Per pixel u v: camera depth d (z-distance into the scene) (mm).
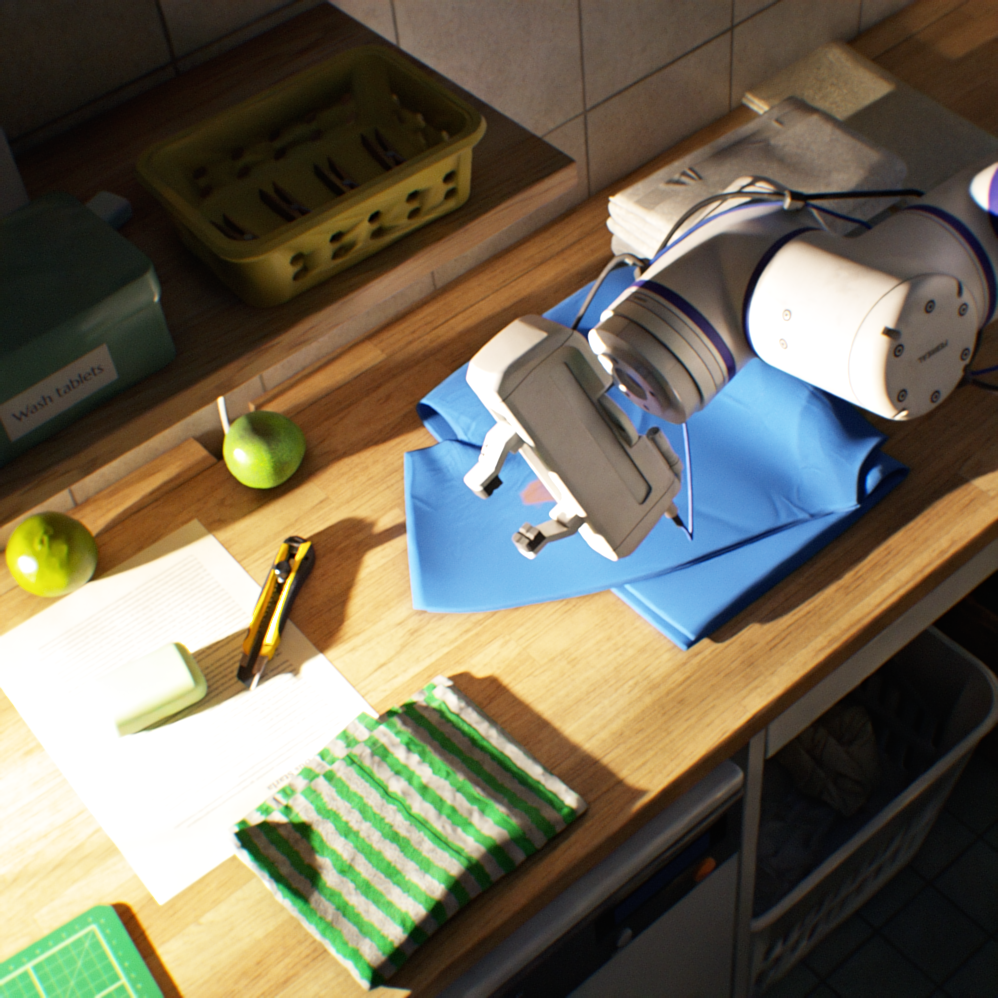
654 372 1105
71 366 937
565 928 1155
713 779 1213
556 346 1063
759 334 1088
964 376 1067
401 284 1051
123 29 1156
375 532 1338
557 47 1462
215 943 1102
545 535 1134
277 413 1351
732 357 1119
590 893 1160
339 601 1292
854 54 1721
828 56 1720
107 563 1339
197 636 1280
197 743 1212
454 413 1366
